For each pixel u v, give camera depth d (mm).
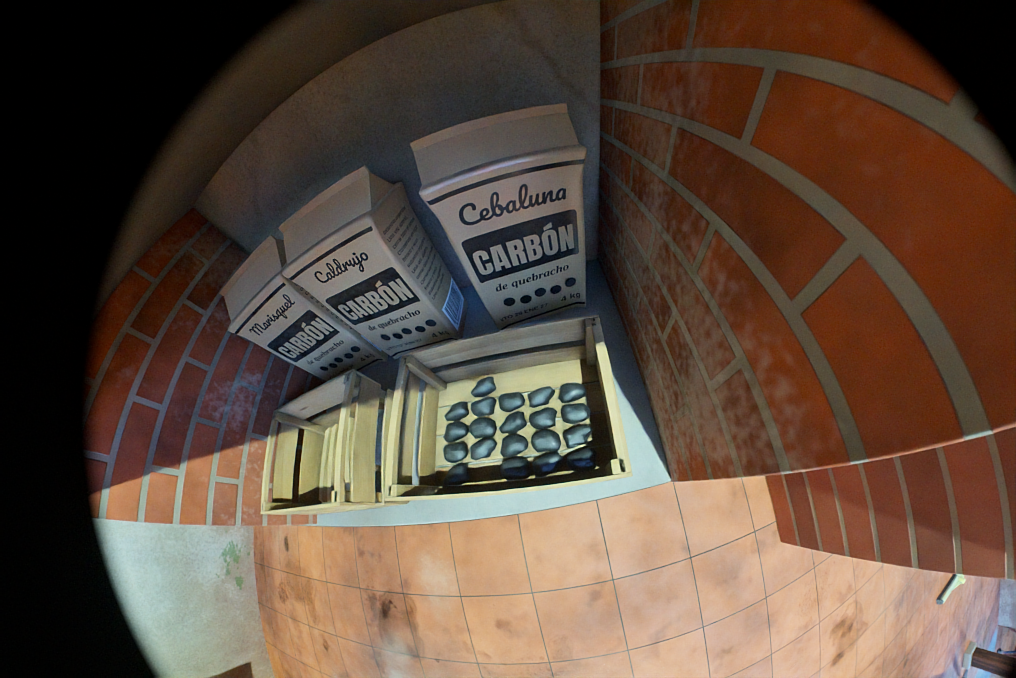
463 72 165
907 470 160
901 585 317
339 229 221
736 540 464
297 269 232
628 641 398
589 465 456
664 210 252
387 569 448
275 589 364
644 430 514
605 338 599
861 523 234
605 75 198
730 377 230
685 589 434
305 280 263
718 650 370
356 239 249
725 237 171
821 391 121
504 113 199
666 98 135
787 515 429
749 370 197
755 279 157
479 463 498
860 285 74
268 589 357
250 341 280
